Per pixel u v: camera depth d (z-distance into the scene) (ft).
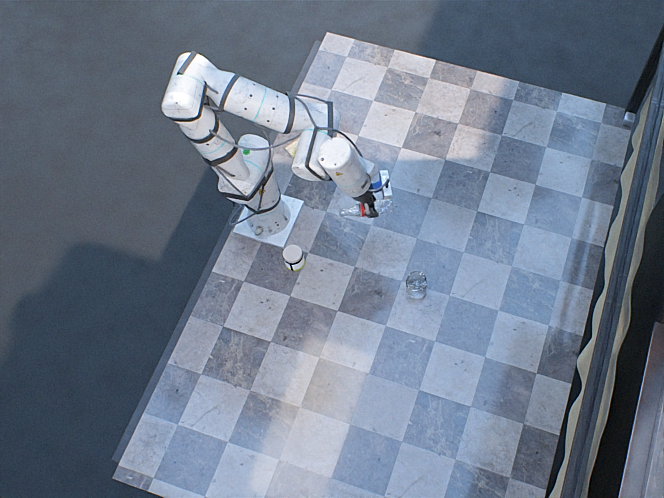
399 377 8.072
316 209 8.992
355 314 8.396
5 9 14.309
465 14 14.159
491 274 8.597
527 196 9.047
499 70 13.566
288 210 8.886
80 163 12.763
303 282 8.573
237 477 7.627
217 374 8.104
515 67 13.593
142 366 11.177
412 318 8.369
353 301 8.465
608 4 14.239
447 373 8.088
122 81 13.527
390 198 7.367
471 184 9.127
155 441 7.793
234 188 7.417
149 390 8.042
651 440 7.425
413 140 9.417
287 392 8.010
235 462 7.692
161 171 12.679
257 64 13.673
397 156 9.314
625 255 6.558
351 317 8.380
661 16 14.097
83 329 11.442
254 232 8.688
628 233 6.653
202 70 6.636
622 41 13.839
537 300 8.452
